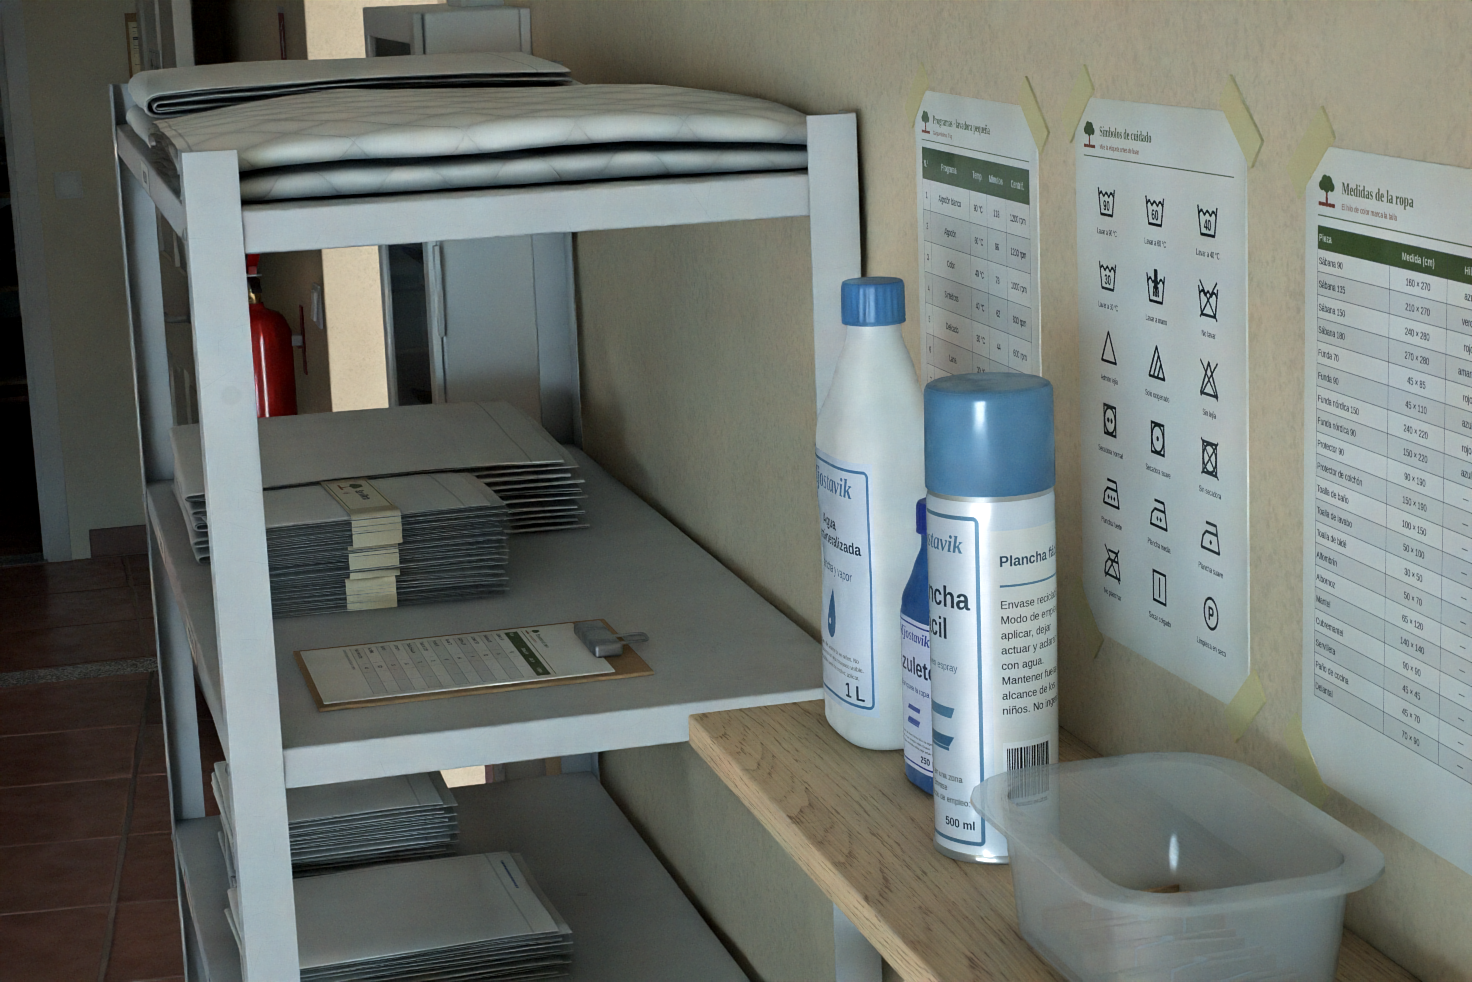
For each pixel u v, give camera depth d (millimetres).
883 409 1513
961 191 1667
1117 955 1197
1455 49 1094
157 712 6616
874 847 1388
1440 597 1143
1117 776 1487
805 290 2017
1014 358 1605
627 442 2656
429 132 1798
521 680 1933
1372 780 1217
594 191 1791
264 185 1773
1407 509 1164
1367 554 1202
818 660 1971
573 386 2827
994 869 1349
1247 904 1287
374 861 2574
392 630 2105
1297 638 1280
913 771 1479
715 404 2308
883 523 1516
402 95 2094
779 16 2017
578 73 2720
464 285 2962
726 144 1885
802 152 1860
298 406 5736
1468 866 1141
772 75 2049
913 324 1783
